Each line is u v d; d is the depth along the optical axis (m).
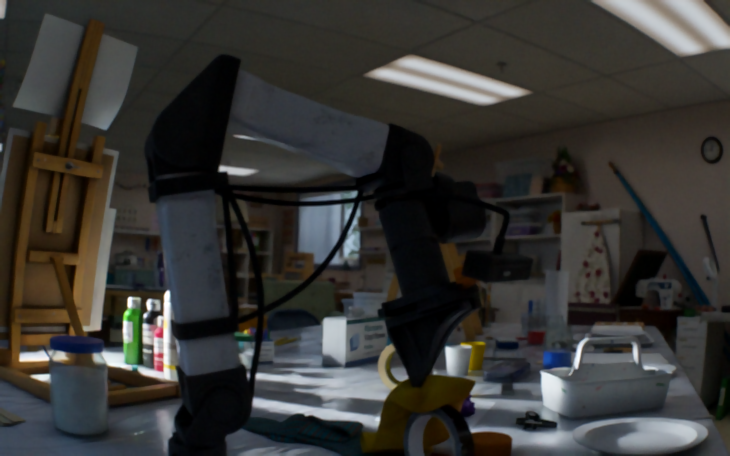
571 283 4.679
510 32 3.220
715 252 3.946
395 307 0.661
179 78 4.227
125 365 1.357
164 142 0.546
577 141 5.193
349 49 3.630
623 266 4.323
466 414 1.018
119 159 7.615
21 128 5.649
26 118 5.234
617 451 0.707
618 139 4.809
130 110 5.117
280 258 10.071
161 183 0.552
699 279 4.054
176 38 3.431
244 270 9.498
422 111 5.022
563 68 3.734
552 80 3.998
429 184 0.672
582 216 4.637
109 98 1.216
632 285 4.165
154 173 0.556
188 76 4.186
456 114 5.062
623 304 4.235
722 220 3.908
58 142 1.103
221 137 0.569
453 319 0.647
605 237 4.430
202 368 0.560
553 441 0.843
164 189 0.553
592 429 0.844
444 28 3.235
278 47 3.612
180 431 0.567
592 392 0.979
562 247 4.789
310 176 8.766
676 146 4.305
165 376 1.233
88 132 5.974
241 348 1.491
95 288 1.251
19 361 1.081
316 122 0.636
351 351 1.596
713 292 3.786
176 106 0.552
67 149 1.124
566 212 4.892
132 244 8.761
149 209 8.937
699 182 4.108
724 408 3.263
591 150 5.054
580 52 3.411
